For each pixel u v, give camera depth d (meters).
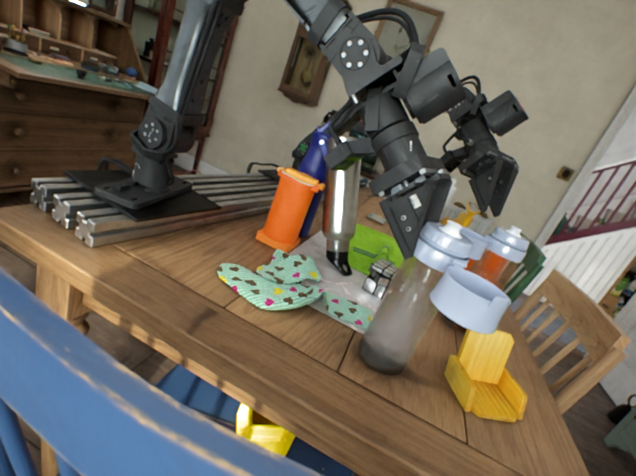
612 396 2.256
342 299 0.598
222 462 0.162
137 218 0.503
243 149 3.081
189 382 0.678
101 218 0.477
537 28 2.221
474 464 0.380
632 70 2.124
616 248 3.399
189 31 0.483
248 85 2.919
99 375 0.177
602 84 2.188
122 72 2.154
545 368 0.773
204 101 3.082
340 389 0.410
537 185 2.445
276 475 0.165
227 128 3.078
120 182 0.548
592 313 0.730
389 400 0.424
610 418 2.023
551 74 2.259
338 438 0.368
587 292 3.577
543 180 2.425
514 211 2.532
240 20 2.803
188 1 0.472
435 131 2.563
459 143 2.533
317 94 2.697
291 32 2.703
